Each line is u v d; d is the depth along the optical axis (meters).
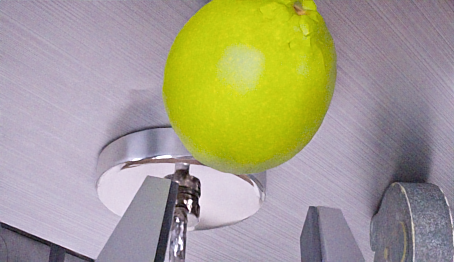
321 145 0.344
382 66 0.286
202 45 0.218
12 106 0.320
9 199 0.410
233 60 0.212
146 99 0.312
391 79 0.294
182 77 0.224
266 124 0.216
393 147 0.344
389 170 0.365
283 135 0.220
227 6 0.220
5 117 0.329
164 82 0.236
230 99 0.213
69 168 0.372
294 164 0.361
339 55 0.281
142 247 0.139
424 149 0.345
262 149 0.223
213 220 0.381
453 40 0.270
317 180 0.376
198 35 0.221
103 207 0.414
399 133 0.332
